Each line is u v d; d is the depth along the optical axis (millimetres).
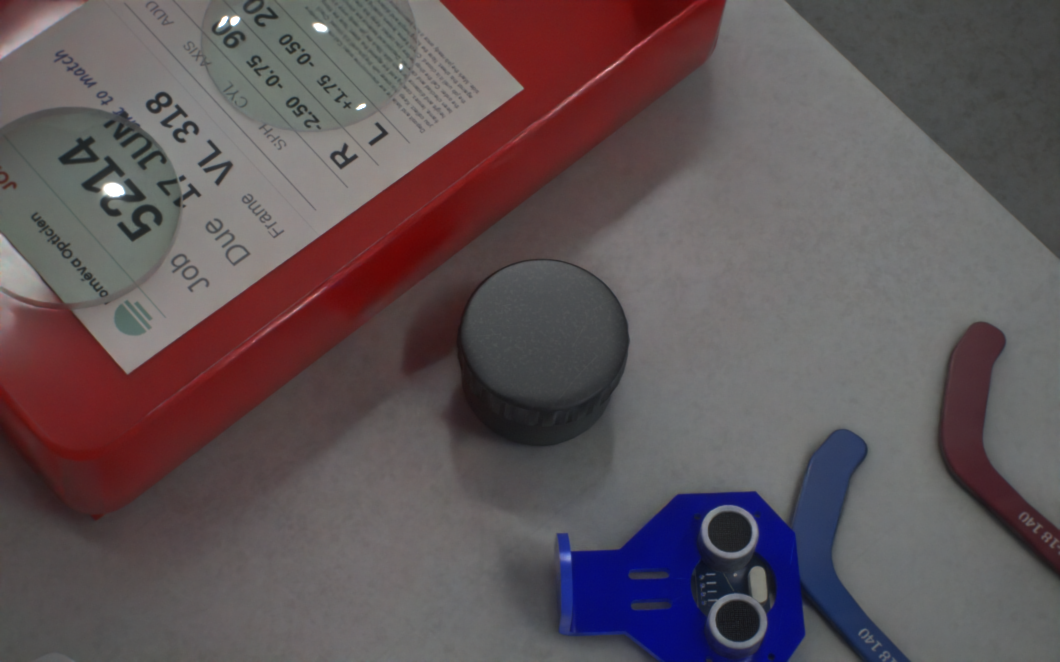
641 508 755
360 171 784
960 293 788
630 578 741
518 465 758
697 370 773
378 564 744
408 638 735
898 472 764
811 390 773
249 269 769
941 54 1867
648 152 802
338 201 780
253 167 783
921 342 781
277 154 785
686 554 744
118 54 795
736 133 806
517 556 747
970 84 1859
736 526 740
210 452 754
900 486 762
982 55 1869
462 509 752
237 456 754
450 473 756
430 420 762
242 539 744
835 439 762
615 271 785
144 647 730
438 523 749
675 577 741
